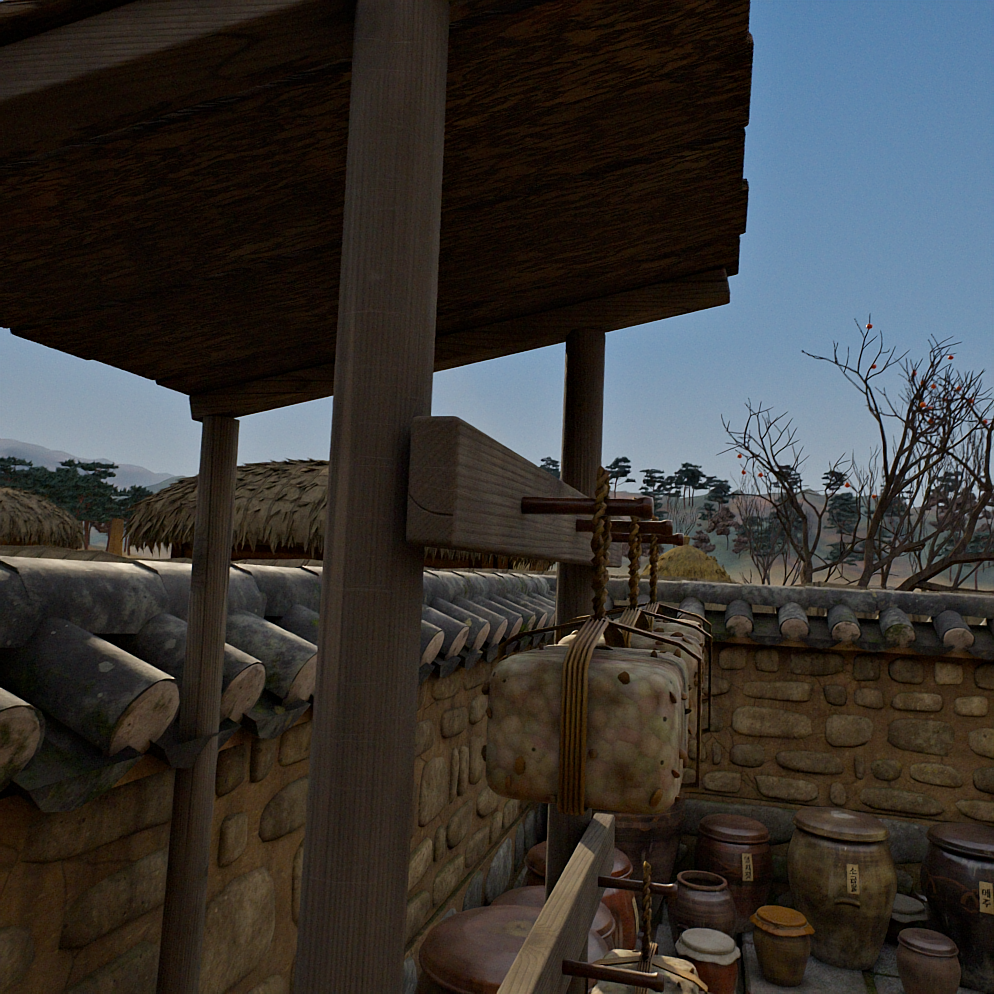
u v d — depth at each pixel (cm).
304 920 46.9
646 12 64.4
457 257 101.2
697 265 116.0
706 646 451.5
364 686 47.0
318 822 47.0
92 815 124.0
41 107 58.1
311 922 46.5
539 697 51.1
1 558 122.8
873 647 421.1
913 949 338.8
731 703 445.8
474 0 60.8
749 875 396.6
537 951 75.4
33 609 119.5
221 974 155.9
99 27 55.9
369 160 49.8
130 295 98.8
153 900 137.4
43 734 100.7
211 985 153.3
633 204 94.9
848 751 430.4
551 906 85.5
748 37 69.8
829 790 430.9
